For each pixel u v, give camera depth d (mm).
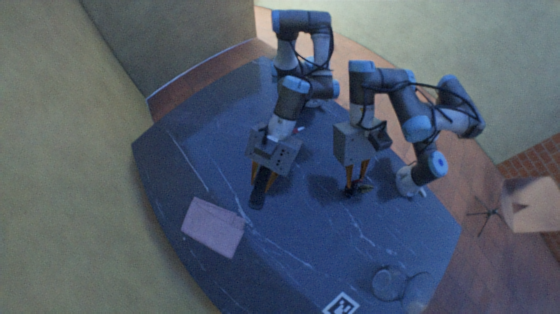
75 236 186
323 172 601
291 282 427
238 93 789
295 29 397
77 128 362
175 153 643
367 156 398
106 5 770
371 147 386
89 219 258
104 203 356
